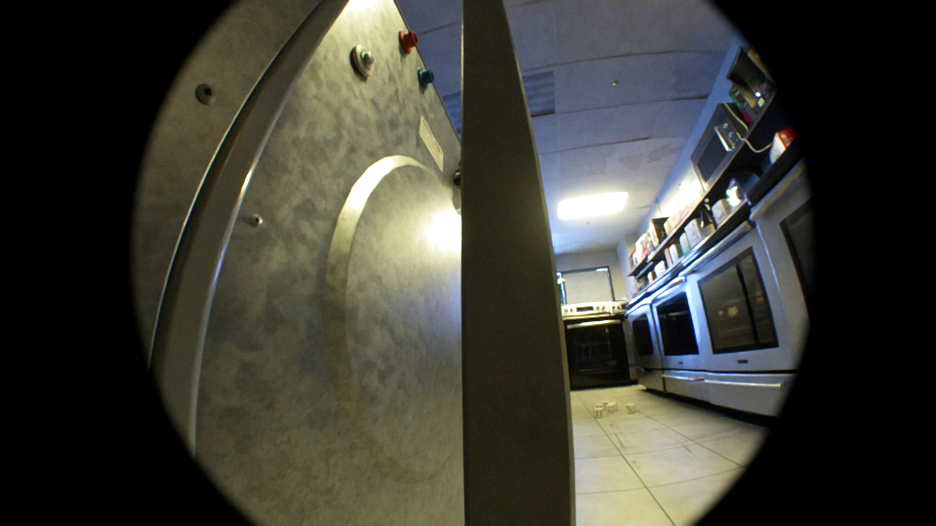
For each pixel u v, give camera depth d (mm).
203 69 64
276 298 159
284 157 175
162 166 55
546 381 65
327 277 208
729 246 999
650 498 534
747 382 863
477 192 91
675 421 1175
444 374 394
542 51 2096
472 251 83
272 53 95
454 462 402
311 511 141
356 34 269
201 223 68
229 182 79
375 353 242
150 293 50
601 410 1604
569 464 57
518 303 74
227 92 76
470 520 55
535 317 72
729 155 1785
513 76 111
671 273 1674
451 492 369
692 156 2374
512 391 66
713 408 1215
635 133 2951
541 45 2044
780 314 691
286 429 145
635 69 2167
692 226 2617
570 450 58
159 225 55
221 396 110
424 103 477
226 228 78
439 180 514
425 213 403
